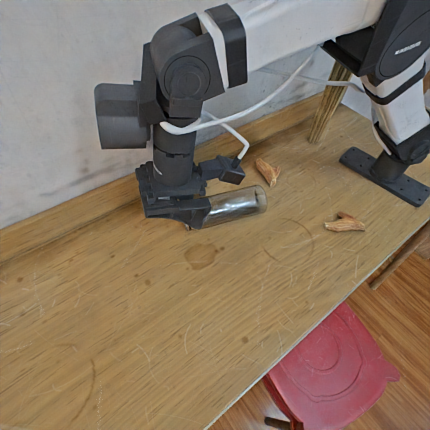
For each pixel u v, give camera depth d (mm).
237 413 965
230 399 351
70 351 373
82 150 412
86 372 360
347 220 508
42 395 346
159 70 258
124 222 504
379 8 274
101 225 497
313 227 521
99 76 353
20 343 377
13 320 394
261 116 632
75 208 459
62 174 419
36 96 326
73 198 456
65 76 330
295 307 427
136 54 363
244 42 254
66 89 340
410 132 463
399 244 510
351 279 461
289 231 513
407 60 318
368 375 645
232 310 419
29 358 367
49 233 462
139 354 376
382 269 1339
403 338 1151
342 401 611
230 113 559
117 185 482
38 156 376
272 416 965
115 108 285
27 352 371
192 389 355
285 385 623
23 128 341
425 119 449
